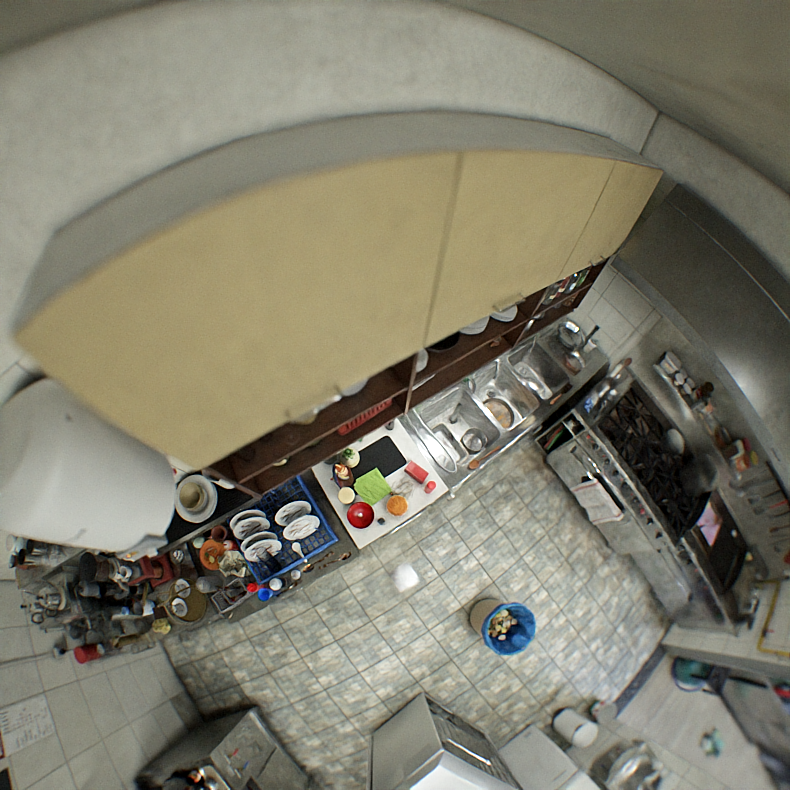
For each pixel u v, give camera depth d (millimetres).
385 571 2166
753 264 768
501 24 380
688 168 942
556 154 484
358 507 1589
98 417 508
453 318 834
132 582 1016
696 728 1019
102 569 960
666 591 1686
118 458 530
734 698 950
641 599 1935
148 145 319
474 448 2115
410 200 428
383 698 1624
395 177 378
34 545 583
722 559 1324
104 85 187
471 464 1758
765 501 1125
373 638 1888
